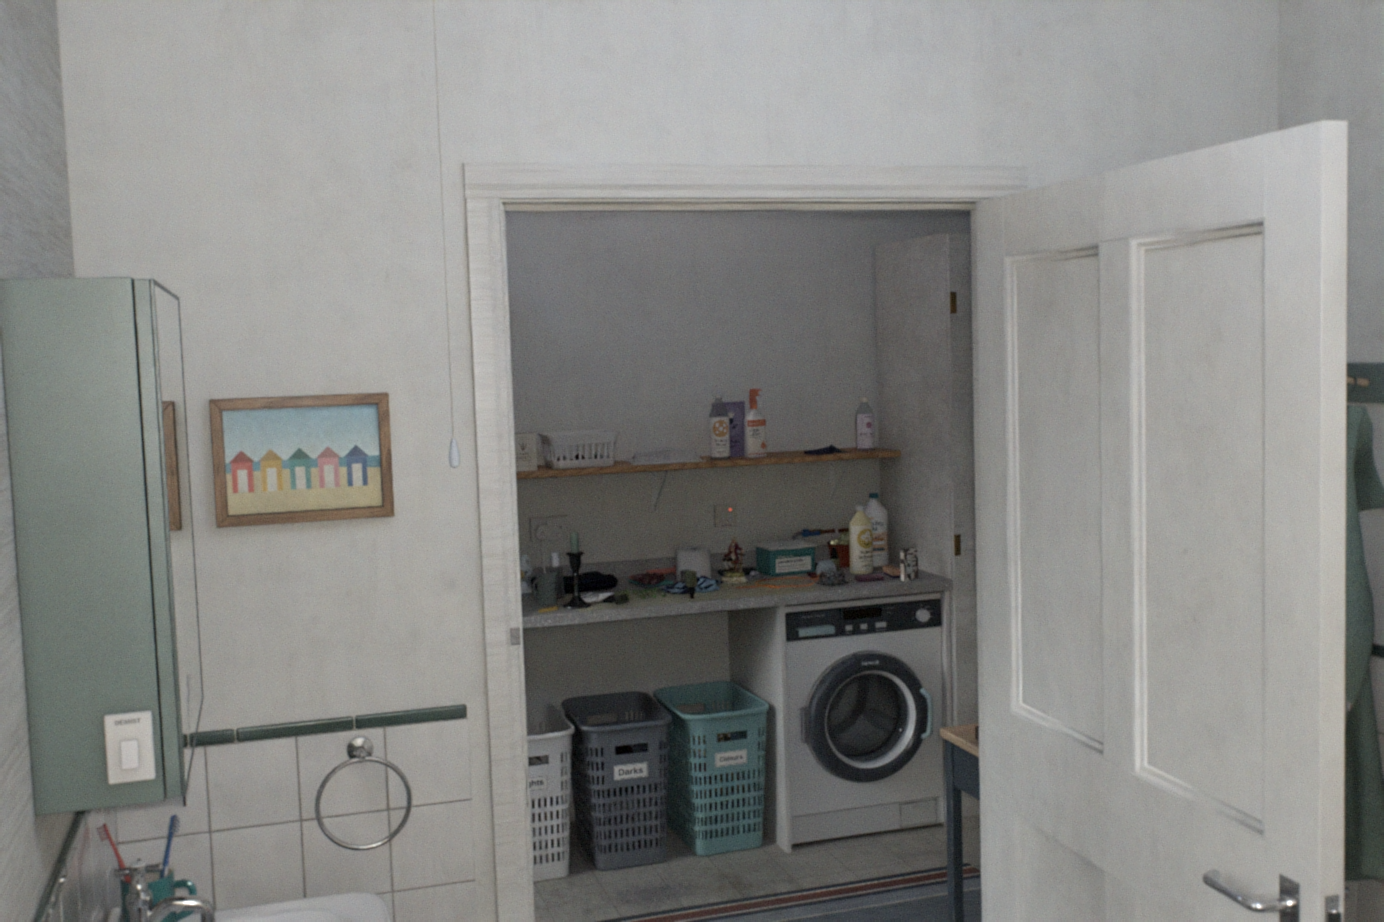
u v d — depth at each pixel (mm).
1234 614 2068
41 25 2087
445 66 2459
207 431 2383
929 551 5005
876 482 5405
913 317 5027
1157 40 2875
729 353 5195
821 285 5284
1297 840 1937
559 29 2513
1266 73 2957
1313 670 1887
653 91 2572
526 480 5002
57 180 2164
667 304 5112
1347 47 2775
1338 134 1825
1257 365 1988
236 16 2353
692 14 2584
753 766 4758
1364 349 2775
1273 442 1942
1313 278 1848
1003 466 2716
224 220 2369
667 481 5157
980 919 4147
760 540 5280
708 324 5163
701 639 5237
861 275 5329
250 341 2394
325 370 2434
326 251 2421
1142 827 2310
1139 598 2298
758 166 2623
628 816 4635
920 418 5016
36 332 1629
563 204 2579
